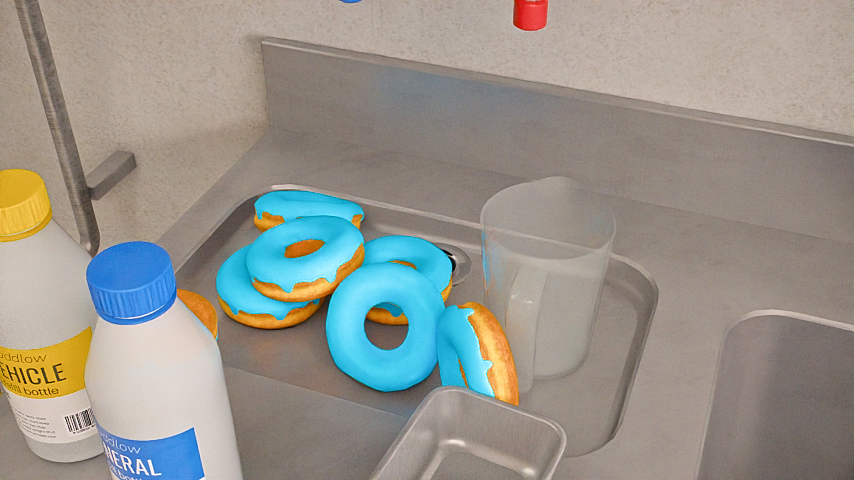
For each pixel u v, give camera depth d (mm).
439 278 793
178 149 1102
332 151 969
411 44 909
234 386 708
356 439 667
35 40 944
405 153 963
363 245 827
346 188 916
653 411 687
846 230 837
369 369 717
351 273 738
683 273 811
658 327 757
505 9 854
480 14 865
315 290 741
